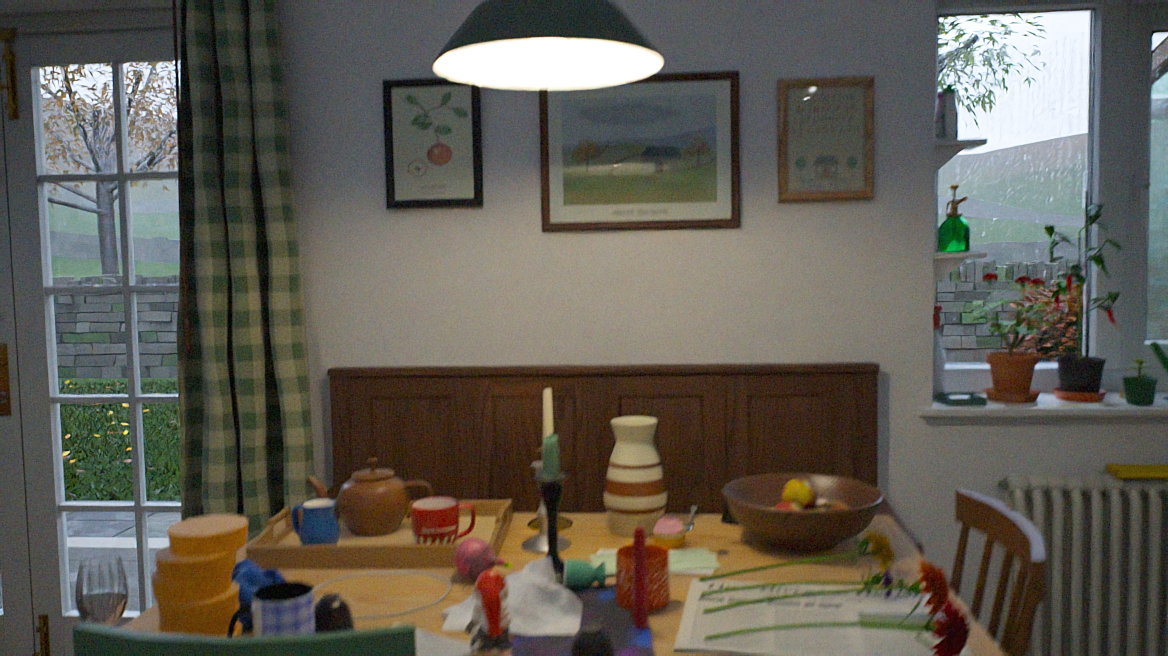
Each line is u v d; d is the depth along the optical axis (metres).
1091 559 2.328
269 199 2.422
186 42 2.400
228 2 2.394
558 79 1.735
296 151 2.552
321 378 2.590
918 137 2.401
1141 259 2.628
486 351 2.543
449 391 2.513
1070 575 2.392
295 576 1.656
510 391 2.498
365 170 2.538
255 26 2.395
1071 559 2.336
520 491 2.515
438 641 1.345
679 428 2.464
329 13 2.518
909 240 2.421
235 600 1.323
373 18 2.508
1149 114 2.605
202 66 2.389
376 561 1.687
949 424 2.444
